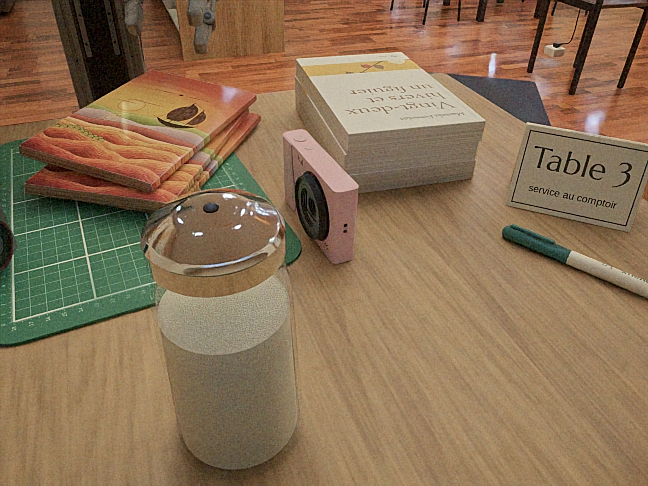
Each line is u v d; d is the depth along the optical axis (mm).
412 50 3223
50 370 293
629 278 352
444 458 255
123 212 418
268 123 565
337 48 3223
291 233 399
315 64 548
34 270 358
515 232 393
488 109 609
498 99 2544
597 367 302
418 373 297
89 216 413
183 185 417
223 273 174
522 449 259
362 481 245
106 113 480
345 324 327
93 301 335
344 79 513
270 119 574
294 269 369
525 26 3770
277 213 198
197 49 544
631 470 250
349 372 297
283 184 462
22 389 282
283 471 248
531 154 422
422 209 434
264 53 3110
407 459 254
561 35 3601
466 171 470
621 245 399
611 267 360
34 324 318
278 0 2957
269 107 601
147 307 335
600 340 319
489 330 325
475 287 357
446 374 297
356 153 426
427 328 325
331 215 352
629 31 3755
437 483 244
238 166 482
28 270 358
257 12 2955
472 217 426
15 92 2571
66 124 458
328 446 259
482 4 3747
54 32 3440
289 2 4213
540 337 321
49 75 2770
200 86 544
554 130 411
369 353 308
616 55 3261
